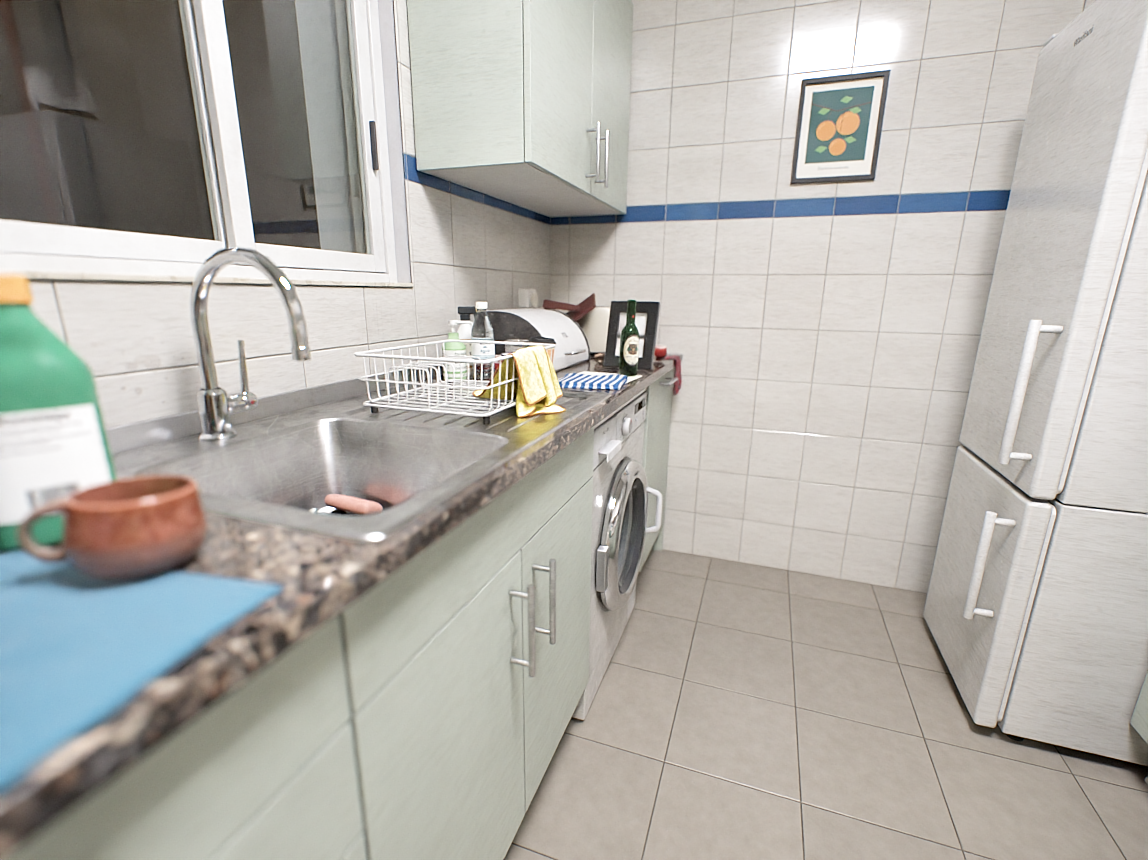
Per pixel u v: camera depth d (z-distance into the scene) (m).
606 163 1.736
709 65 1.955
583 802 1.244
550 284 2.356
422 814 0.686
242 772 0.422
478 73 1.301
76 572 0.466
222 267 0.802
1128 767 1.353
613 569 1.418
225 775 0.408
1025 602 1.318
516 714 0.957
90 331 0.774
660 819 1.206
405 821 0.650
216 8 0.947
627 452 1.626
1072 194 1.214
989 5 1.663
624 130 2.026
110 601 0.423
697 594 2.111
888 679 1.654
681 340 2.225
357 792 0.559
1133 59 1.045
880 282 1.936
